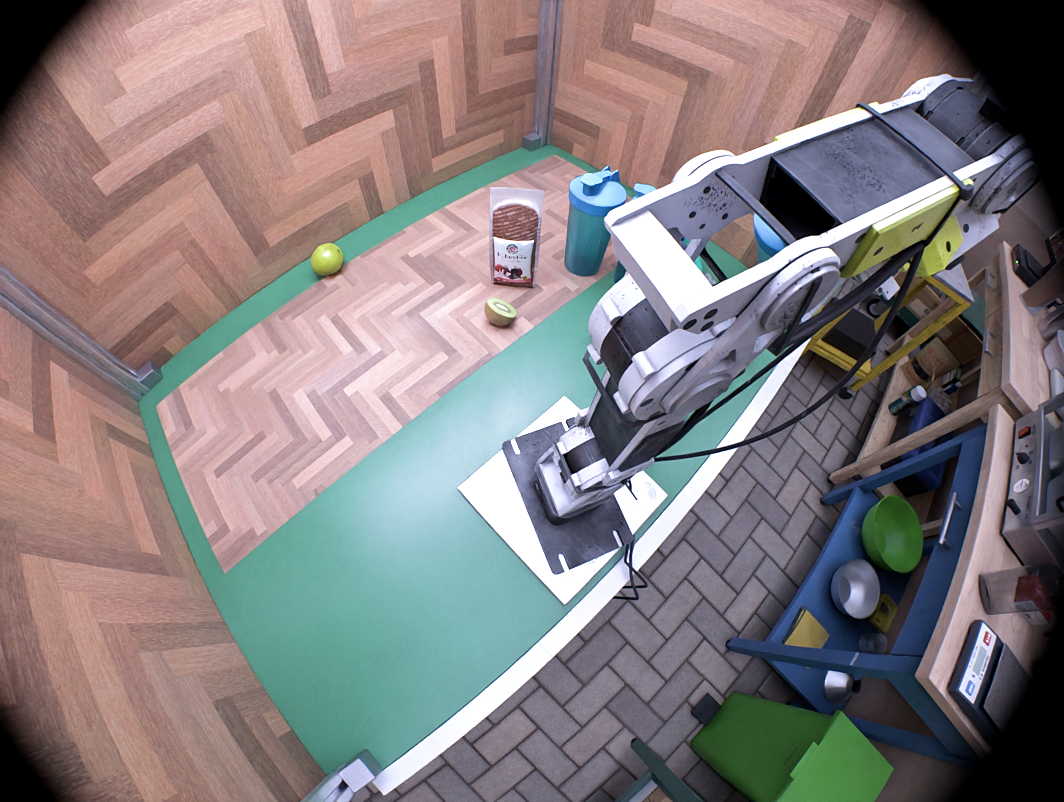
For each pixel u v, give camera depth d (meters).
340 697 0.451
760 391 0.656
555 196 0.872
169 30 0.307
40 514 0.274
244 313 0.728
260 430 0.617
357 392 0.647
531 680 1.153
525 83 0.807
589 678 1.153
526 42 0.708
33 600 0.211
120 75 0.304
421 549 0.543
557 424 0.603
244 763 0.308
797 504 1.391
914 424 1.163
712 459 0.602
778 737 0.745
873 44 0.320
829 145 0.135
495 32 0.645
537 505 0.551
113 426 0.512
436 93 0.690
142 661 0.293
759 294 0.138
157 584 0.401
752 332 0.157
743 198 0.139
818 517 1.365
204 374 0.665
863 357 0.212
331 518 0.559
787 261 0.125
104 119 0.327
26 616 0.195
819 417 1.554
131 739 0.214
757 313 0.142
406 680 0.466
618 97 0.734
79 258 0.421
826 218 0.159
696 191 0.154
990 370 0.741
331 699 0.449
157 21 0.288
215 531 0.542
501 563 0.536
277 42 0.424
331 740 0.424
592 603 0.514
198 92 0.401
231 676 0.408
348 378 0.658
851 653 0.646
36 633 0.195
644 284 0.158
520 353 0.680
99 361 0.525
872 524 0.997
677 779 0.729
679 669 1.155
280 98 0.499
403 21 0.521
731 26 0.458
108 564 0.337
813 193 0.132
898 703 0.715
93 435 0.444
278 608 0.499
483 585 0.523
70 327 0.461
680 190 0.151
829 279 0.128
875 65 0.339
